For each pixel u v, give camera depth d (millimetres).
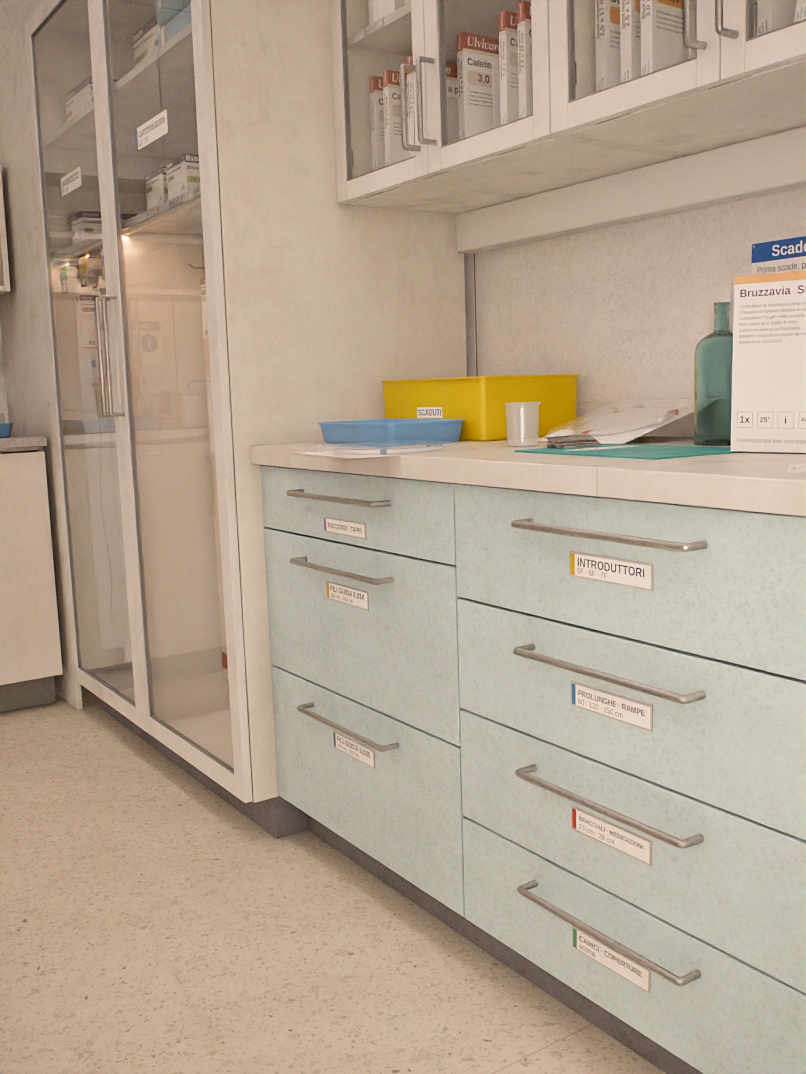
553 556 1488
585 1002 1643
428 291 2445
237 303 2177
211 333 2188
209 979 1798
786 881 1208
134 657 2838
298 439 2292
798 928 1200
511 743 1616
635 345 2109
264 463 2173
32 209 3218
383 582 1837
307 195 2242
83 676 3281
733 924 1281
